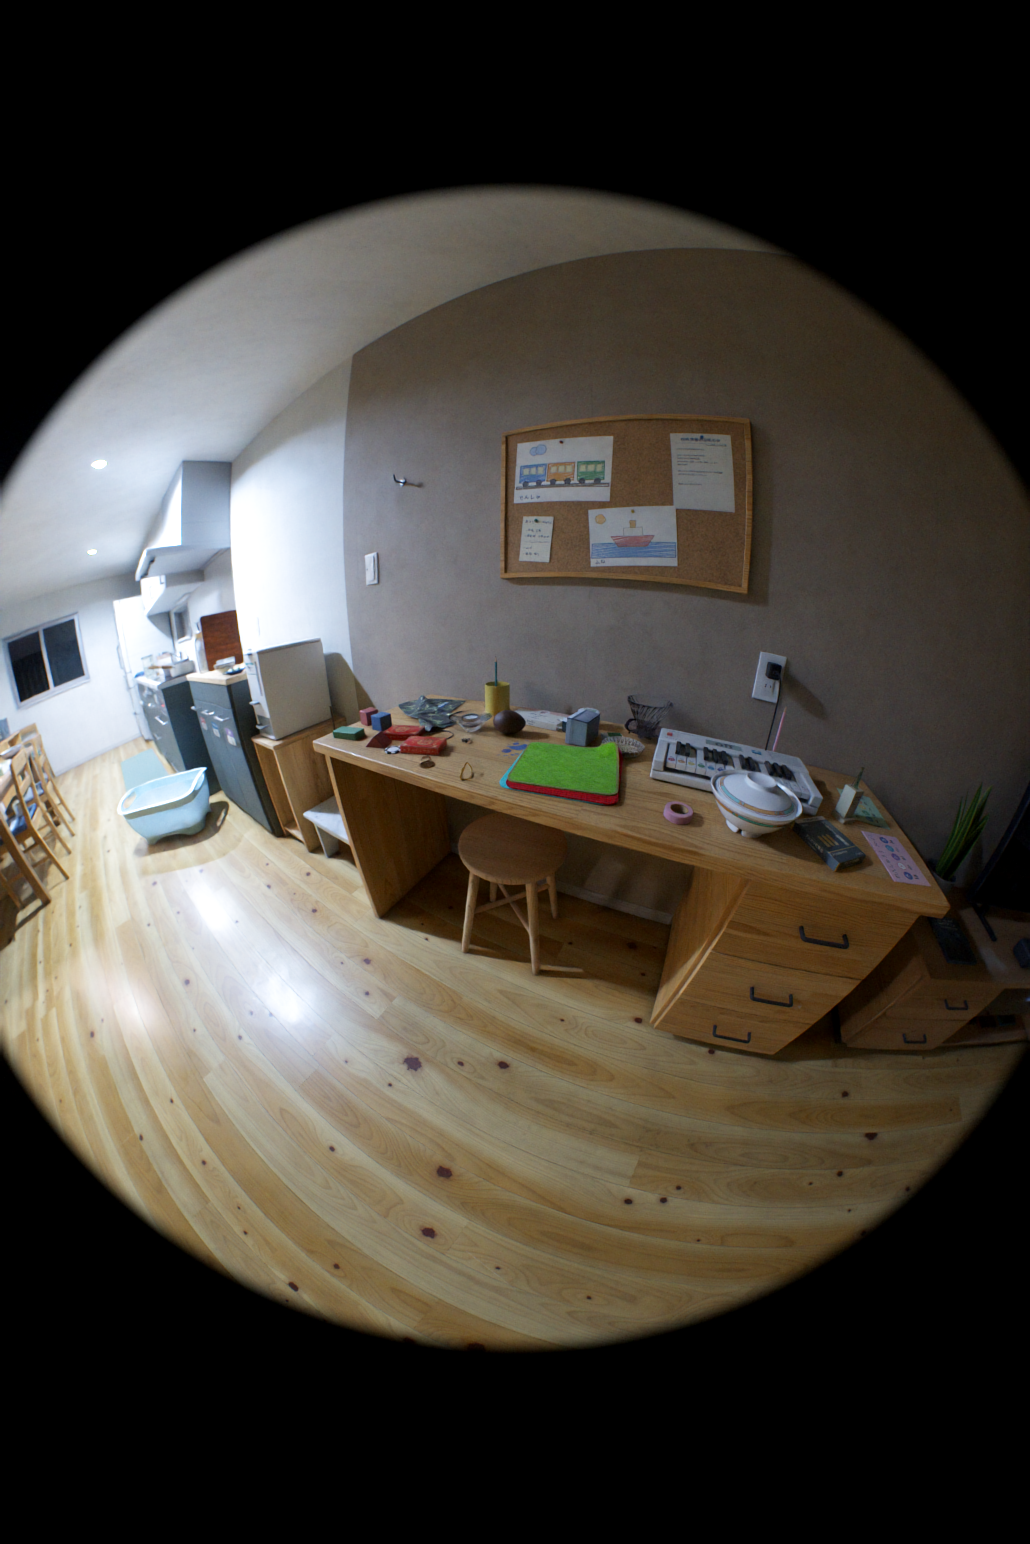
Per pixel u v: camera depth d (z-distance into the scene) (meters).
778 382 0.335
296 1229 0.209
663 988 0.781
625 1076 0.653
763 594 0.620
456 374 0.637
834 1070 0.491
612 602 0.804
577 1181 0.411
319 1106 0.524
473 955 1.031
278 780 1.443
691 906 0.832
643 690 0.863
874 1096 0.355
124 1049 0.408
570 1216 0.331
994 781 0.376
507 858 0.858
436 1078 0.655
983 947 0.296
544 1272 0.204
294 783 1.312
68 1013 0.365
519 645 0.974
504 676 1.040
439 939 1.083
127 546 1.617
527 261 0.302
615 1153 0.466
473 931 1.122
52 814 1.171
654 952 1.020
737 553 0.601
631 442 0.580
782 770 0.575
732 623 0.686
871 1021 0.459
